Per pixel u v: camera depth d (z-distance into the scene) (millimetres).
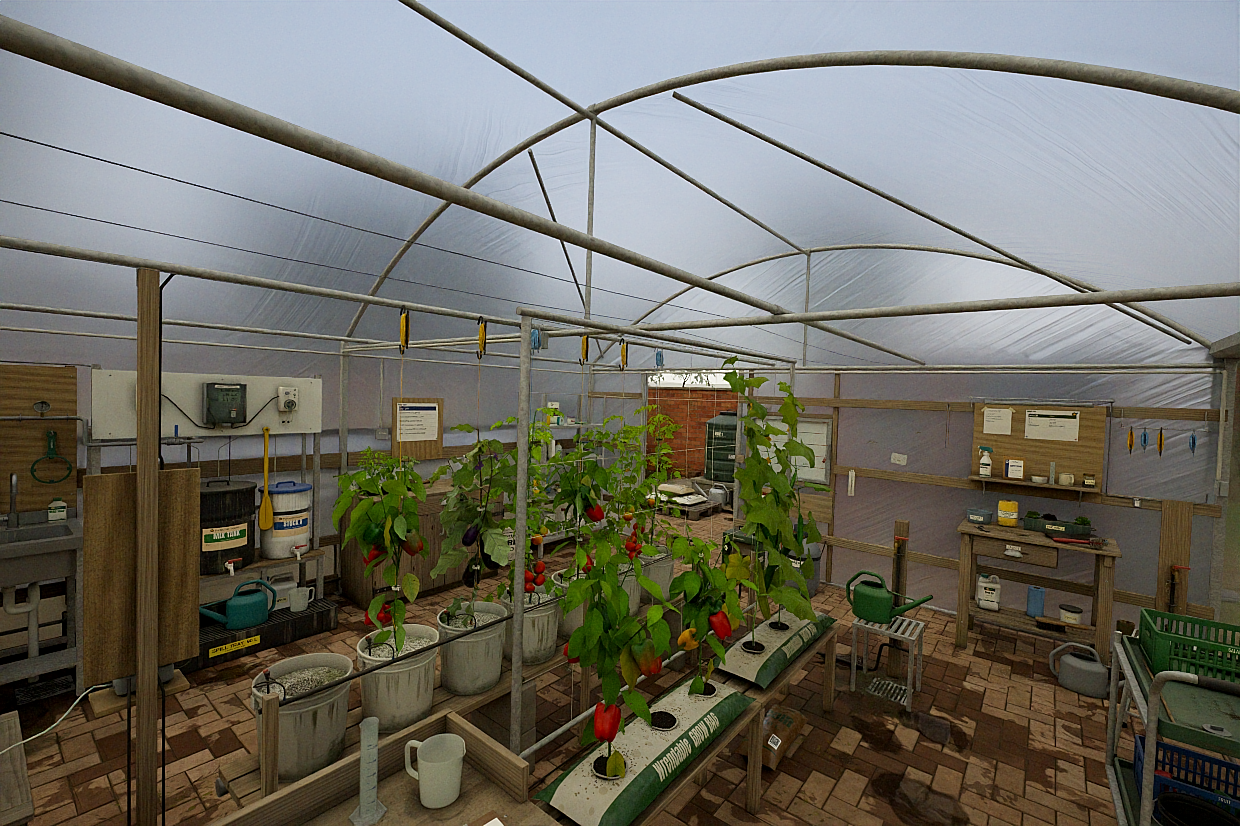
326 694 1712
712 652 3574
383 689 1924
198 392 3312
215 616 3257
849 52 1864
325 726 1727
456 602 2323
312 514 3899
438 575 4396
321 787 1067
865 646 3350
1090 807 2279
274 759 1523
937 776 2444
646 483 3221
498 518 4852
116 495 1576
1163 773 2117
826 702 2930
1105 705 3076
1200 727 1664
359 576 4110
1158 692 1636
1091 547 3318
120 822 2036
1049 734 2786
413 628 2192
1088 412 3690
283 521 3658
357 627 3770
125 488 1591
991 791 2361
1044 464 3841
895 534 3309
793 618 2783
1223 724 1683
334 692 1742
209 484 3514
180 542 1699
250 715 2727
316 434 3868
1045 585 3849
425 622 3886
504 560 2271
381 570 4015
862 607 3185
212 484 3518
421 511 4251
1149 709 1662
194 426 3304
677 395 11738
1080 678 3186
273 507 3635
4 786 1341
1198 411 3367
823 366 4889
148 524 1602
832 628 2928
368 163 816
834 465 4783
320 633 3656
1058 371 3809
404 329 2010
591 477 2788
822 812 2208
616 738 1766
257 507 3808
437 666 3282
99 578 1555
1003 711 2987
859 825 2145
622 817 1490
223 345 3690
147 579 1605
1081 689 3182
